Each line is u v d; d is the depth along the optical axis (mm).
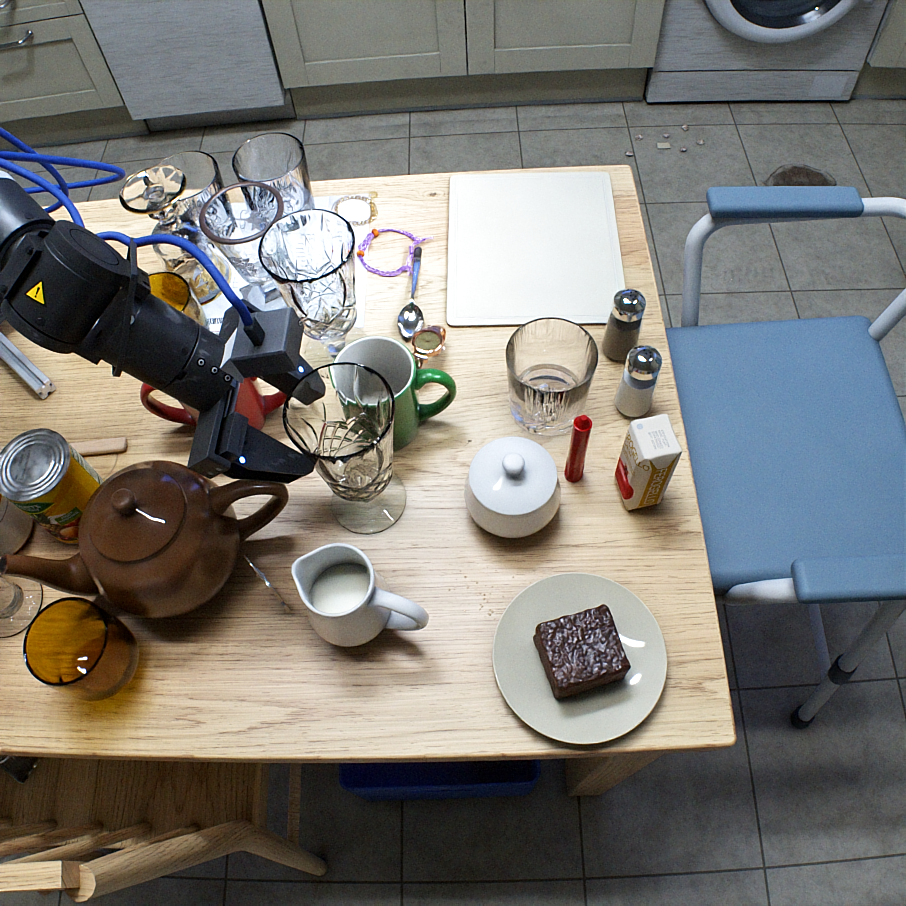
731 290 1794
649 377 719
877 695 1333
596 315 841
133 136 2221
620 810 1277
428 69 1990
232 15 1825
